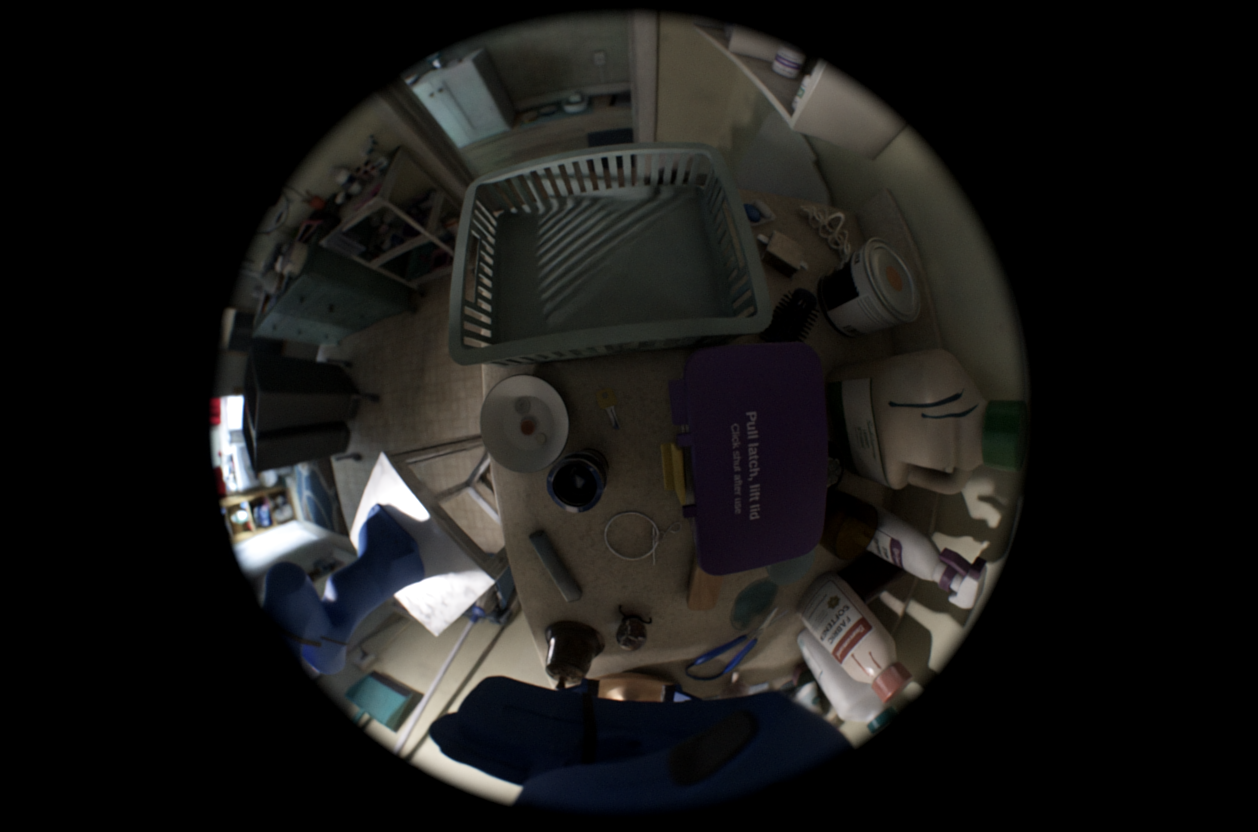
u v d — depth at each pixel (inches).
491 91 31.68
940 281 6.92
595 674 13.77
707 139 28.95
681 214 12.33
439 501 36.56
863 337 11.99
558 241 12.78
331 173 14.68
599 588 13.42
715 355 7.82
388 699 14.00
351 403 44.54
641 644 11.21
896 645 7.74
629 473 13.09
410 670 22.76
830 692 7.00
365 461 54.01
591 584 13.44
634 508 13.14
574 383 13.10
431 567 18.91
